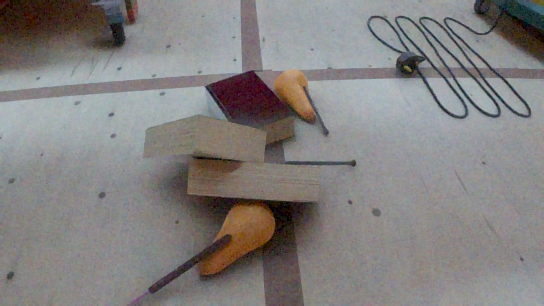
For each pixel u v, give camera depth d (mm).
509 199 606
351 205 600
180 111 777
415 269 514
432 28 1093
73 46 1008
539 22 904
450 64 934
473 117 772
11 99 819
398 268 516
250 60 929
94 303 471
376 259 528
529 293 479
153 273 508
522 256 523
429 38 1041
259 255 533
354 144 705
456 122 758
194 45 991
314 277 508
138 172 649
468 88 854
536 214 581
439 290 490
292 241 550
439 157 681
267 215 511
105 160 671
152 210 589
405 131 734
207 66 909
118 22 933
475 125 752
